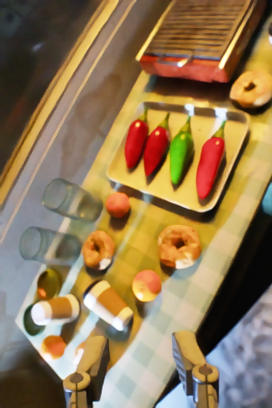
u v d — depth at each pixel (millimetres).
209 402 82
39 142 567
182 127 533
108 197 575
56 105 565
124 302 502
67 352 563
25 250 638
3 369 718
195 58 531
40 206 626
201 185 487
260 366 528
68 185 672
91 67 597
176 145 521
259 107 505
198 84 598
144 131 601
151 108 643
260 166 472
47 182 616
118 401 472
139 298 474
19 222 594
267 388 506
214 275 458
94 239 582
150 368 463
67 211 704
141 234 557
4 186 580
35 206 614
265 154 473
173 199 536
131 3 606
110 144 684
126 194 609
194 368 102
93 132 672
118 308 482
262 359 530
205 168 484
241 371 543
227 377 553
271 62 518
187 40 548
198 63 524
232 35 492
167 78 653
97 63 596
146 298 467
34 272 689
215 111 535
